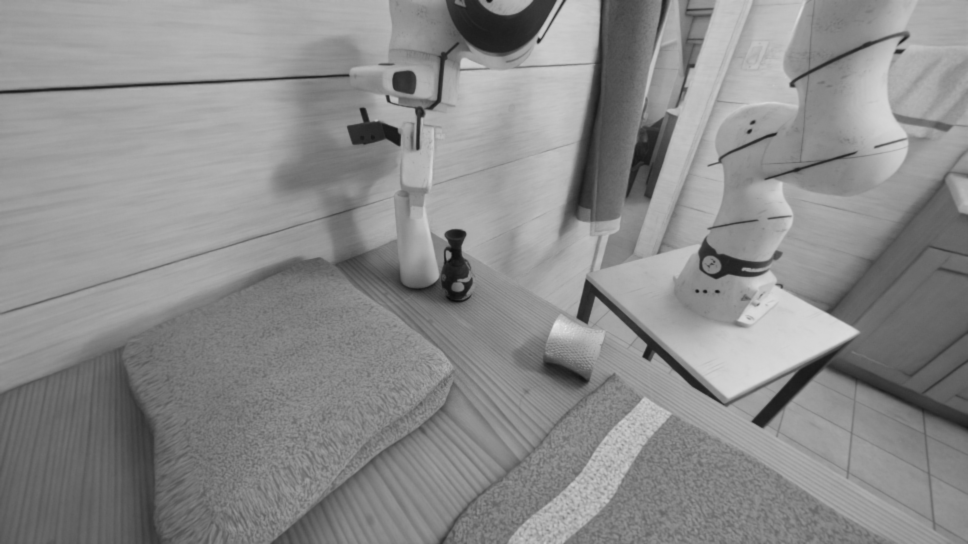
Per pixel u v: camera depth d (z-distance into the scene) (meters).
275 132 0.434
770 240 0.563
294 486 0.245
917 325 1.206
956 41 1.159
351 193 0.544
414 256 0.485
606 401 0.350
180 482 0.245
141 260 0.395
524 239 0.991
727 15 1.468
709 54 1.567
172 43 0.340
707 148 1.824
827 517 0.265
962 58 1.117
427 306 0.484
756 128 0.525
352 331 0.364
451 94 0.391
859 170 0.422
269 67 0.402
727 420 0.341
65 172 0.326
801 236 1.685
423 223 0.469
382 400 0.299
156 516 0.229
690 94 1.685
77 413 0.340
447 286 0.469
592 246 1.401
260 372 0.321
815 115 0.440
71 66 0.303
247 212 0.451
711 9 2.683
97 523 0.263
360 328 0.368
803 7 0.427
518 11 0.274
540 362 0.401
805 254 1.702
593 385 0.374
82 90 0.313
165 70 0.344
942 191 1.263
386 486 0.287
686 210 2.035
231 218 0.441
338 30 0.436
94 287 0.378
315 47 0.426
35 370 0.373
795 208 1.657
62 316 0.369
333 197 0.526
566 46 0.757
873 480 1.108
